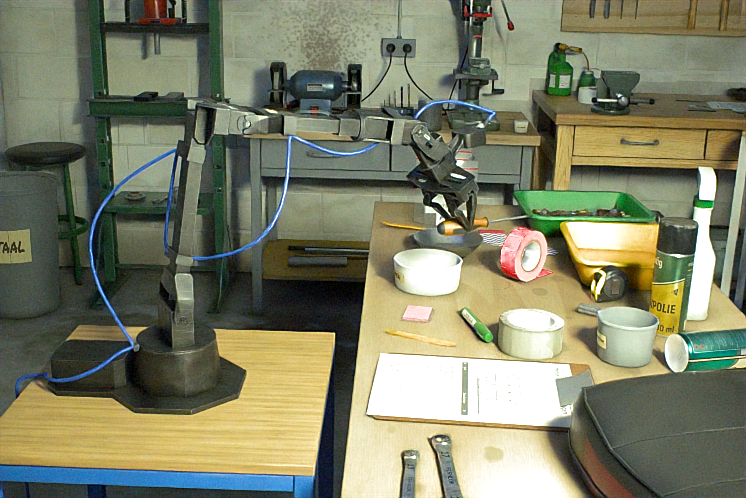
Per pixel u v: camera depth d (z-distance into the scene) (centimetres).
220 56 385.0
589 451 111.6
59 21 415.8
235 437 132.0
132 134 430.0
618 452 107.3
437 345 154.5
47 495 260.2
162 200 405.2
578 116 352.8
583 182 430.0
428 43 413.6
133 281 431.7
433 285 176.0
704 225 165.4
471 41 384.3
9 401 314.0
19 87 425.1
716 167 362.5
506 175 374.3
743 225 433.6
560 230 215.0
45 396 142.7
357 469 116.6
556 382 140.5
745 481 99.1
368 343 154.7
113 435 131.7
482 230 219.6
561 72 398.6
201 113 134.8
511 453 121.1
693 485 99.4
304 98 378.0
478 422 128.5
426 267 187.9
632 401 114.4
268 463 125.5
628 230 206.2
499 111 419.8
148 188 437.6
